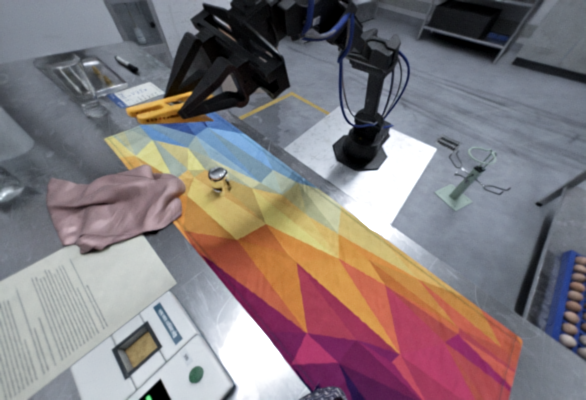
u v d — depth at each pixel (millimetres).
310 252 478
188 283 429
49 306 398
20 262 441
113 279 427
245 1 242
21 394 333
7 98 746
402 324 404
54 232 479
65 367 351
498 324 414
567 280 1148
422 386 355
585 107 2692
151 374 310
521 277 1423
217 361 328
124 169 592
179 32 2265
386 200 783
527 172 1999
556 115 2572
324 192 579
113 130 683
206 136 687
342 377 355
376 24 4256
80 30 1818
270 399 337
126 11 2079
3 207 510
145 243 472
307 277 446
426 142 2190
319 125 1023
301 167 628
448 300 433
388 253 485
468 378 365
